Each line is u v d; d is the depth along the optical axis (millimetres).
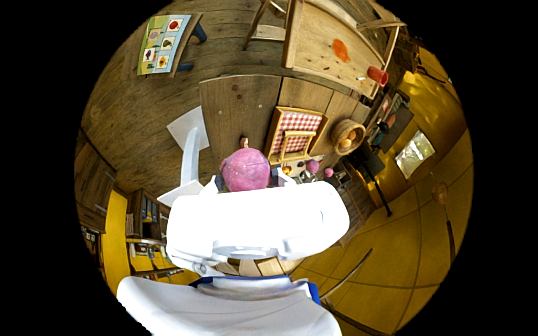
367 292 594
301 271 3457
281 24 259
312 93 272
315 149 551
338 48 127
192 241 69
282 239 77
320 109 338
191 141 746
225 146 333
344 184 2187
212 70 492
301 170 685
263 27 196
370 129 1248
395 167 1735
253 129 325
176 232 72
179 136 806
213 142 299
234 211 100
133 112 266
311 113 331
